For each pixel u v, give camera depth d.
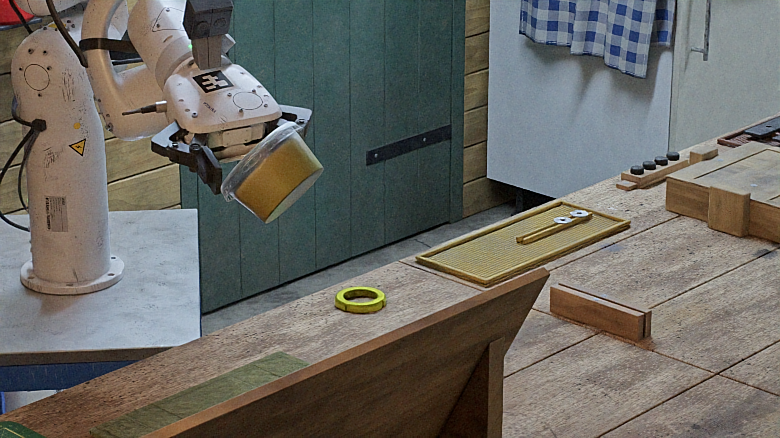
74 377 2.168
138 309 2.262
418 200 4.747
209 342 2.032
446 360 1.419
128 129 2.044
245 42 4.189
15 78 2.238
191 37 1.898
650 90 4.459
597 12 4.444
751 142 2.520
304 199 4.446
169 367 1.974
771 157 2.469
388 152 4.616
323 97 4.410
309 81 4.364
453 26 4.681
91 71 2.044
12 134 3.791
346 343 2.030
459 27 4.698
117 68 2.314
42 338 2.184
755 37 4.589
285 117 1.924
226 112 1.883
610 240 2.314
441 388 1.452
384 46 4.523
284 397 1.266
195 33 1.895
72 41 2.021
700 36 4.417
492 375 1.465
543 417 1.868
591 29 4.462
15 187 3.829
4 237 2.482
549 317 2.096
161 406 1.879
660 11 4.366
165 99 1.924
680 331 2.061
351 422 1.377
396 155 4.640
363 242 4.634
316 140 4.428
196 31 1.893
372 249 4.666
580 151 4.653
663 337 2.046
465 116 4.798
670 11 4.348
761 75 4.650
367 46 4.476
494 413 1.479
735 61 4.551
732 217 2.324
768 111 4.714
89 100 2.248
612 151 4.584
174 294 2.305
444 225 4.853
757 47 4.606
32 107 2.241
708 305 2.128
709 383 1.940
